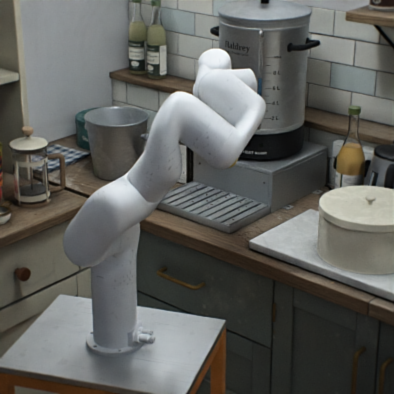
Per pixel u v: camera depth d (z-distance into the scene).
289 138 2.604
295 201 2.667
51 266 2.629
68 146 3.103
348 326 2.213
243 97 1.799
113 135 2.736
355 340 2.221
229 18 2.497
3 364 1.917
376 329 2.160
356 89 2.756
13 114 2.765
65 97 3.156
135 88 3.228
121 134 2.737
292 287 2.293
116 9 3.238
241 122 1.791
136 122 2.889
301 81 2.576
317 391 2.351
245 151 2.604
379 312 2.112
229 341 2.499
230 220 2.484
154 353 1.952
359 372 2.232
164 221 2.535
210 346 1.977
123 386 1.842
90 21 3.158
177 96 1.726
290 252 2.297
